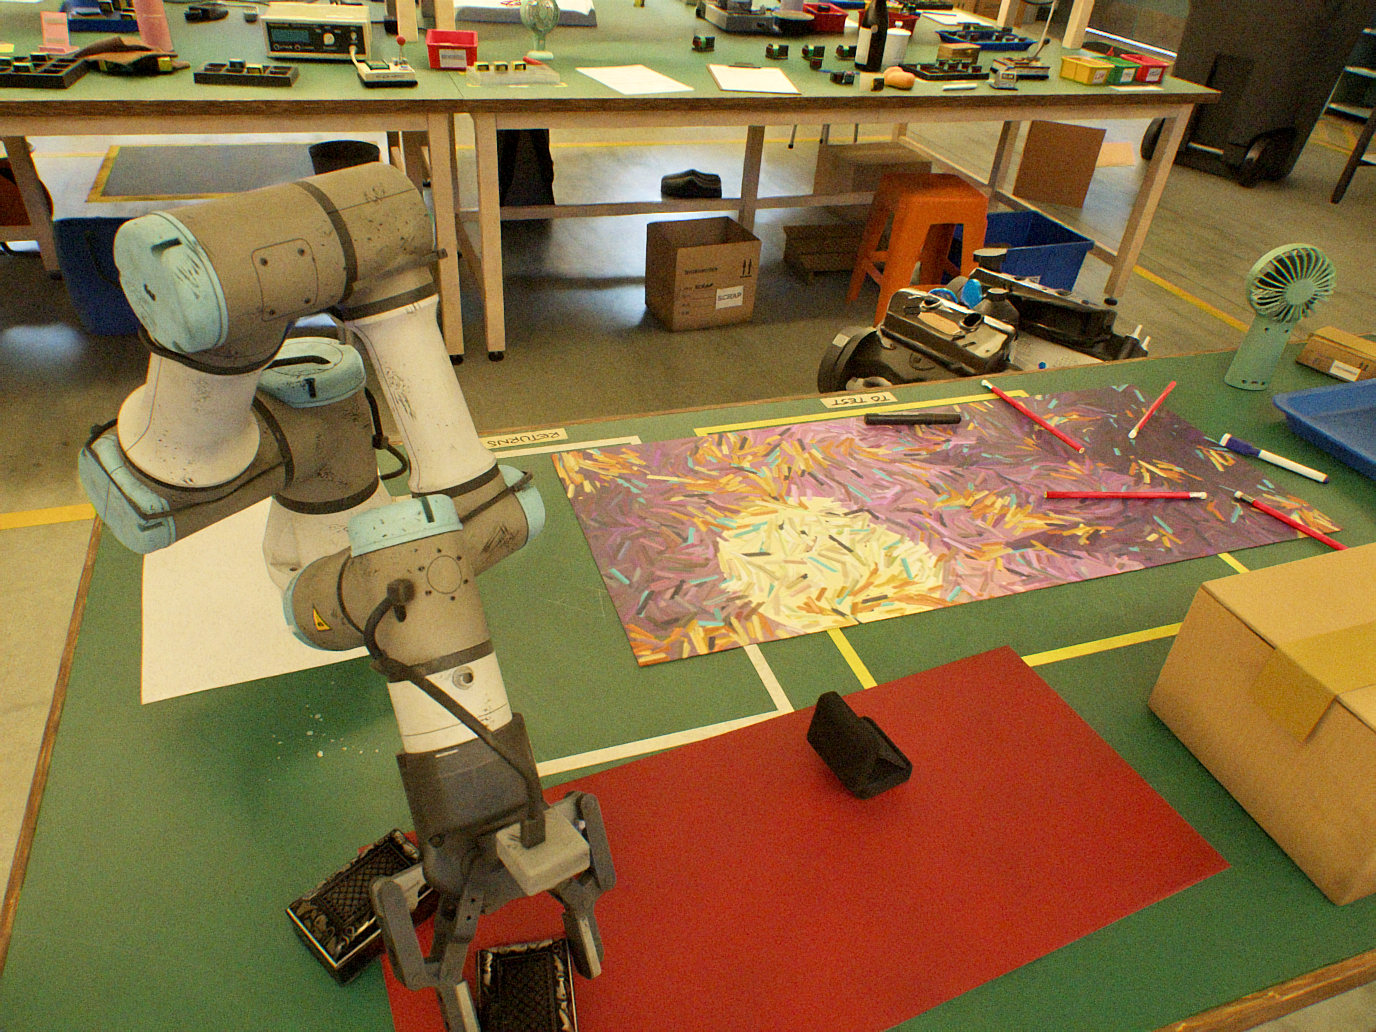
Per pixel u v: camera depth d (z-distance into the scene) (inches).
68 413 96.17
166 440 25.19
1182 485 43.56
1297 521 41.80
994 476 43.08
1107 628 35.21
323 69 97.37
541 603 34.16
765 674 32.04
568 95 95.83
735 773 28.51
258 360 22.79
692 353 116.80
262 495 29.52
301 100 87.43
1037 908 25.58
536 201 149.20
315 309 22.67
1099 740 30.59
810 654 33.00
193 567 34.30
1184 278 149.67
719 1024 22.52
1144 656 34.11
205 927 23.67
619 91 98.71
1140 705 32.12
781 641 33.42
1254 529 41.06
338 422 30.52
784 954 24.03
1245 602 28.21
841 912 25.08
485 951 22.25
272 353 23.17
